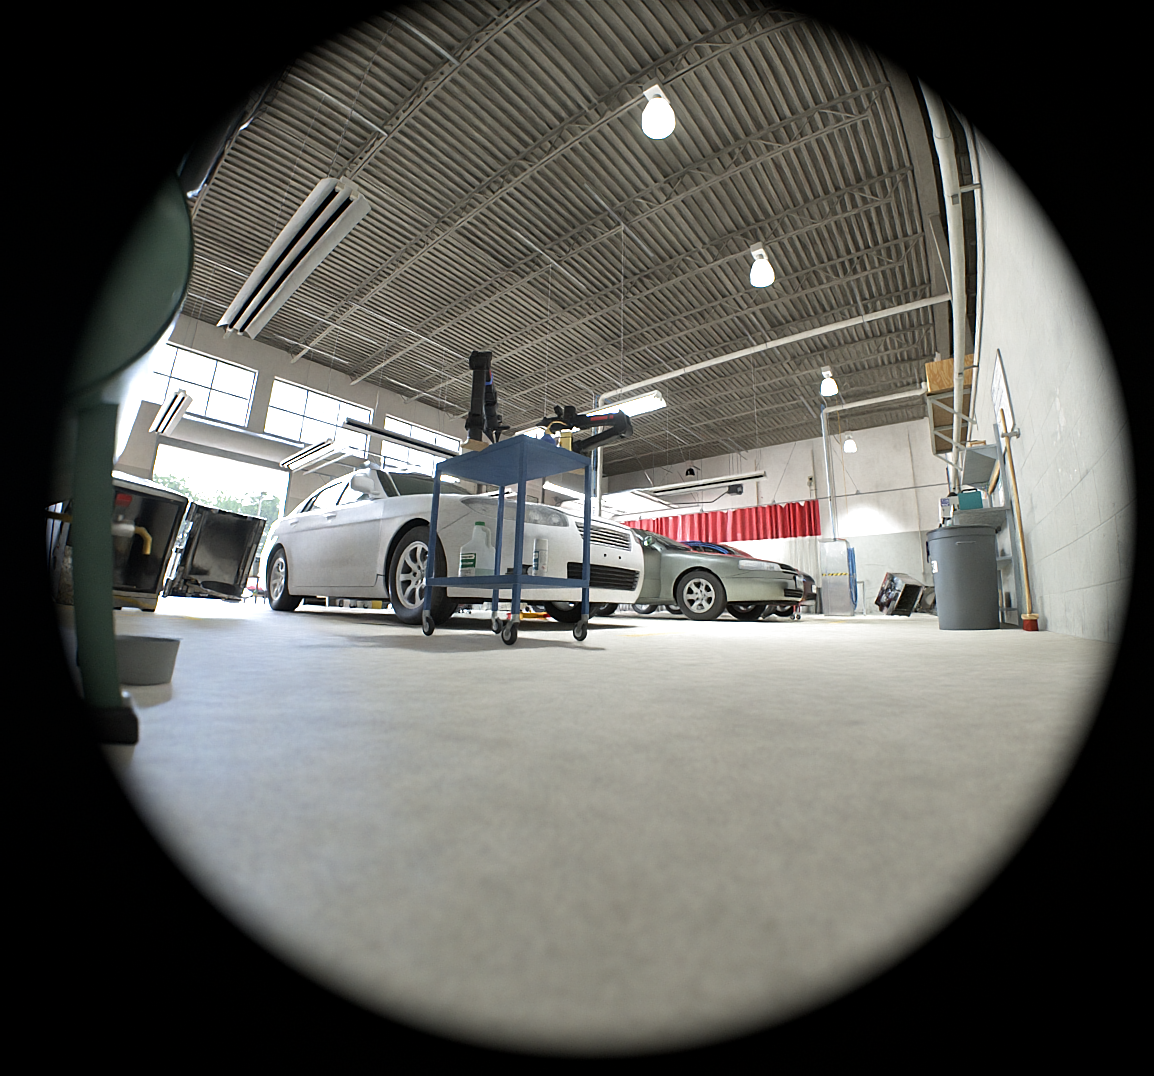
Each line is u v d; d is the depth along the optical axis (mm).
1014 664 1057
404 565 3319
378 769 391
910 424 14075
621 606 15067
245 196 6251
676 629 3378
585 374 12061
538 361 11417
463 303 9245
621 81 4889
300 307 9137
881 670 1091
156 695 555
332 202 2792
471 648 1578
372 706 637
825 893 214
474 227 7221
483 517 2909
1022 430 2528
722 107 5150
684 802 345
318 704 622
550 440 2057
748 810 327
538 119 5371
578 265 8091
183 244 380
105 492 373
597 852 267
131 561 2636
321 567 4135
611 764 435
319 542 4188
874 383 11938
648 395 5555
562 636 2327
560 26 4232
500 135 5627
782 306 9010
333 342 10531
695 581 6089
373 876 225
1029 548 2719
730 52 4070
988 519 3592
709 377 12099
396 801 327
